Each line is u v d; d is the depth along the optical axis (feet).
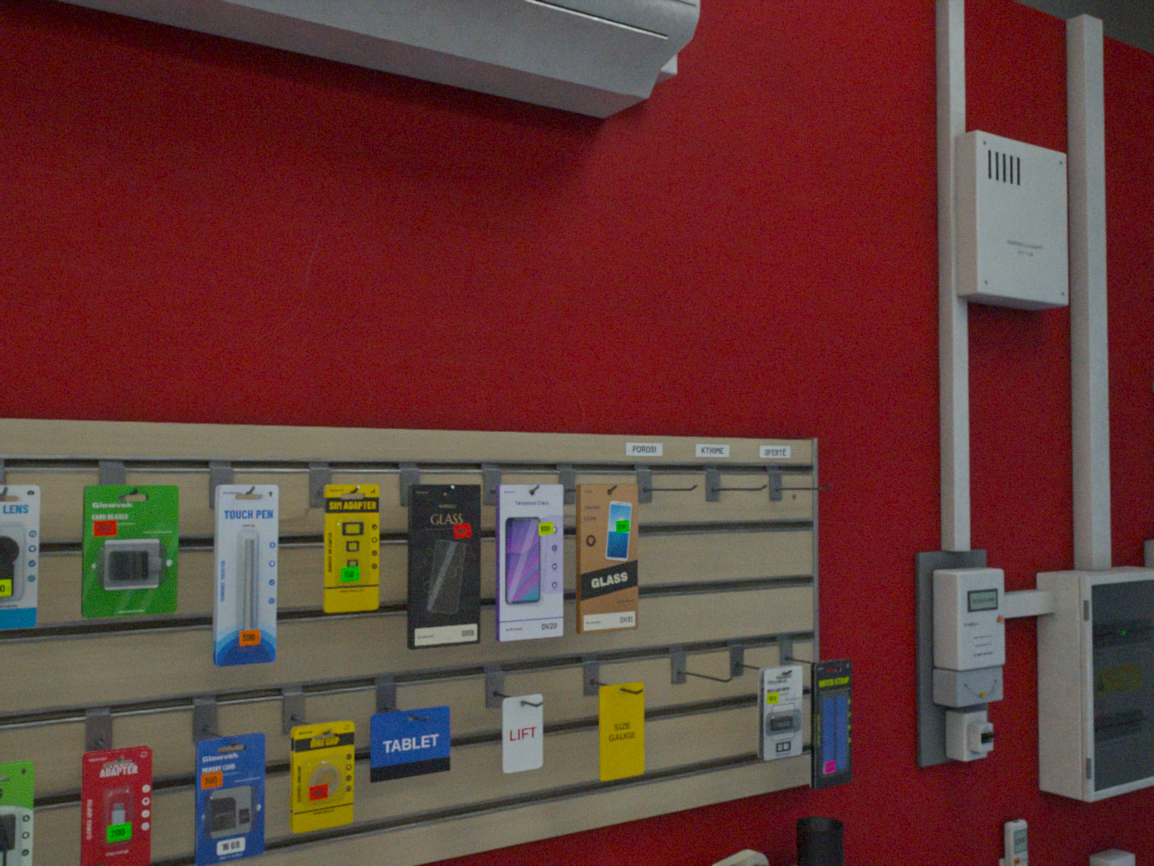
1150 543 7.501
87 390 3.932
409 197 4.636
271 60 4.330
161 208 4.088
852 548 6.014
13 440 3.741
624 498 4.714
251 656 3.843
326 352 4.419
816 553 5.762
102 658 3.875
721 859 5.454
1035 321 6.961
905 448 6.268
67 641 3.815
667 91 5.403
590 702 4.982
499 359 4.849
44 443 3.793
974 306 6.637
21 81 3.844
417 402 4.629
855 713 5.991
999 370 6.750
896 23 6.327
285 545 4.239
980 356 6.655
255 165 4.284
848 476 6.012
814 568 5.755
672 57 4.785
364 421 4.499
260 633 3.861
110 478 3.897
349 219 4.488
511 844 4.741
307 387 4.372
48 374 3.865
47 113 3.886
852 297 6.068
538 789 4.822
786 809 5.698
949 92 6.422
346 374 4.462
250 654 3.842
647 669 5.160
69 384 3.901
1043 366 6.993
